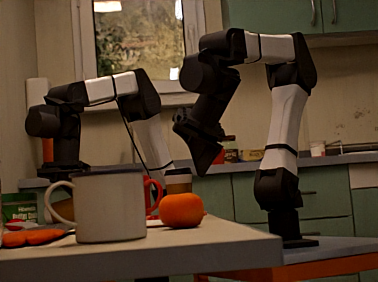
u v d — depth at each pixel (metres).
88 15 3.177
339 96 3.236
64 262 0.623
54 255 0.623
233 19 2.943
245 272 1.246
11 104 2.524
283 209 1.391
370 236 2.605
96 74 3.157
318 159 2.594
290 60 1.456
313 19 2.925
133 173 0.772
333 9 2.929
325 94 3.234
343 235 2.600
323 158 2.596
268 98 3.218
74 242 0.811
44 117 1.473
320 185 2.611
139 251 0.627
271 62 1.446
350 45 3.260
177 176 1.564
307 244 1.313
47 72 3.173
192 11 3.204
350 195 2.615
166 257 0.628
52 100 1.538
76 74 3.173
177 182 1.564
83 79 3.142
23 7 2.924
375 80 3.252
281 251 0.634
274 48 1.415
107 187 0.756
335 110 3.230
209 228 0.891
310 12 2.964
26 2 3.008
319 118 3.222
